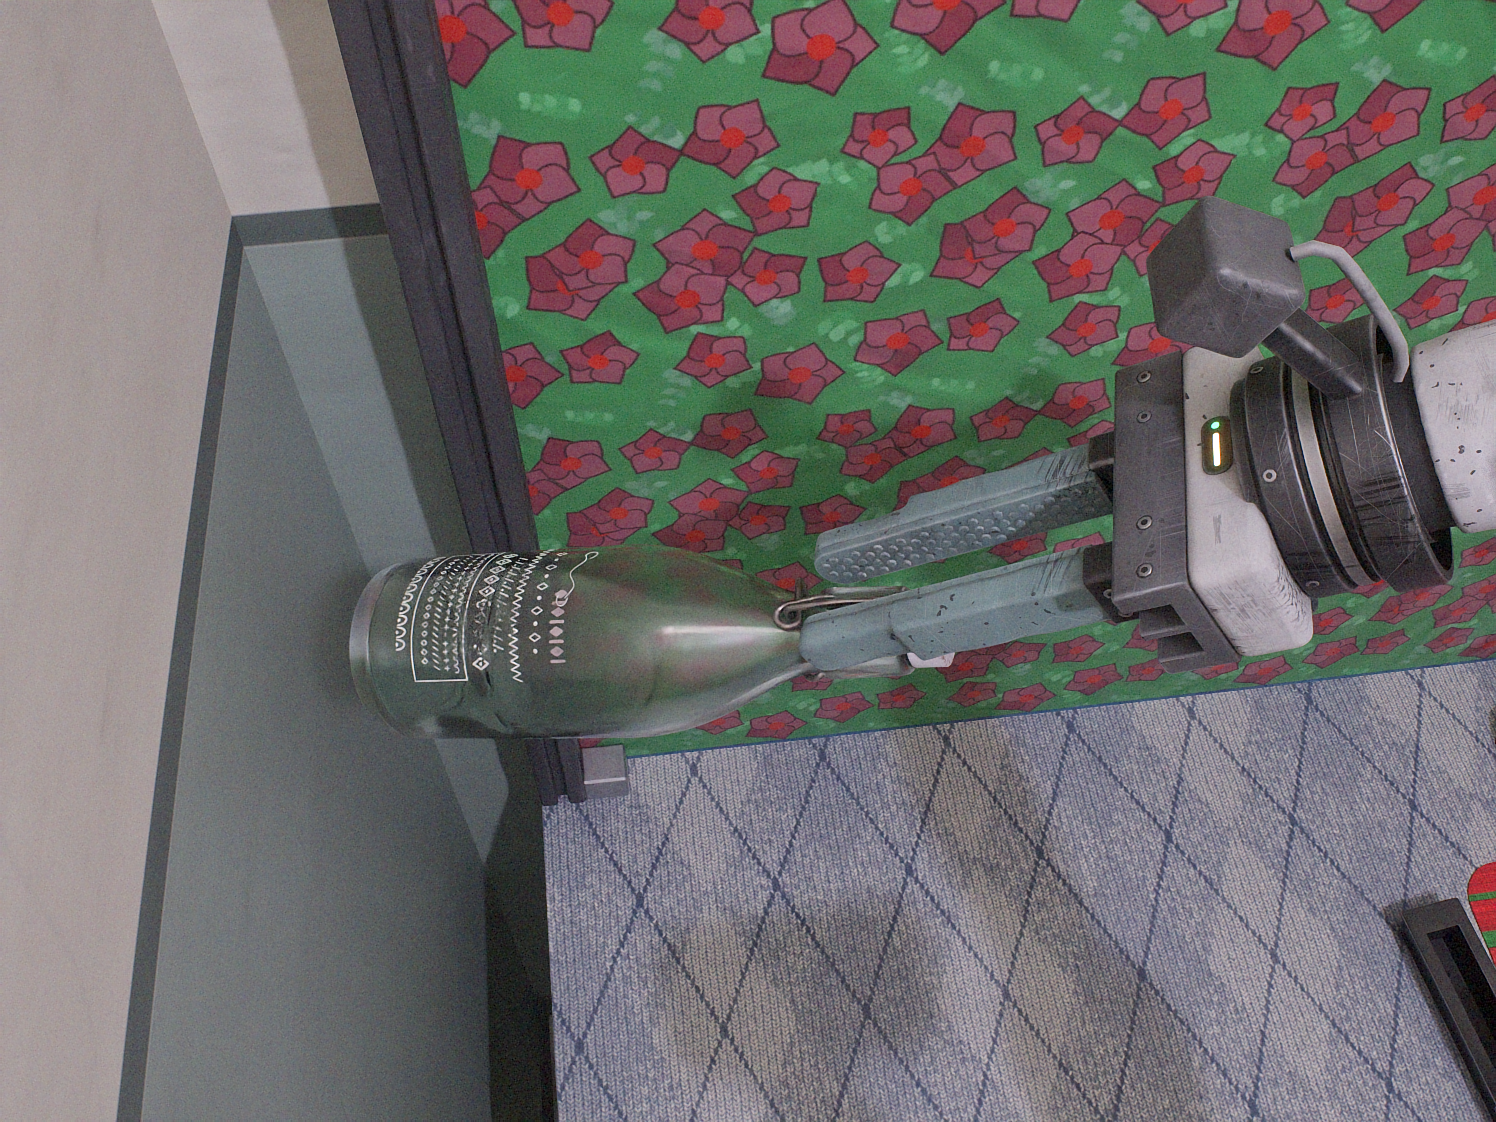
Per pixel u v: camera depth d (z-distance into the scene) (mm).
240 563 535
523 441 642
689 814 907
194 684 465
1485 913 868
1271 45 506
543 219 533
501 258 547
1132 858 892
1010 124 523
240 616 528
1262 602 325
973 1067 813
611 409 631
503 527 658
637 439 651
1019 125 524
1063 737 943
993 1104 801
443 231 494
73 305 389
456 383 567
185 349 490
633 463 666
